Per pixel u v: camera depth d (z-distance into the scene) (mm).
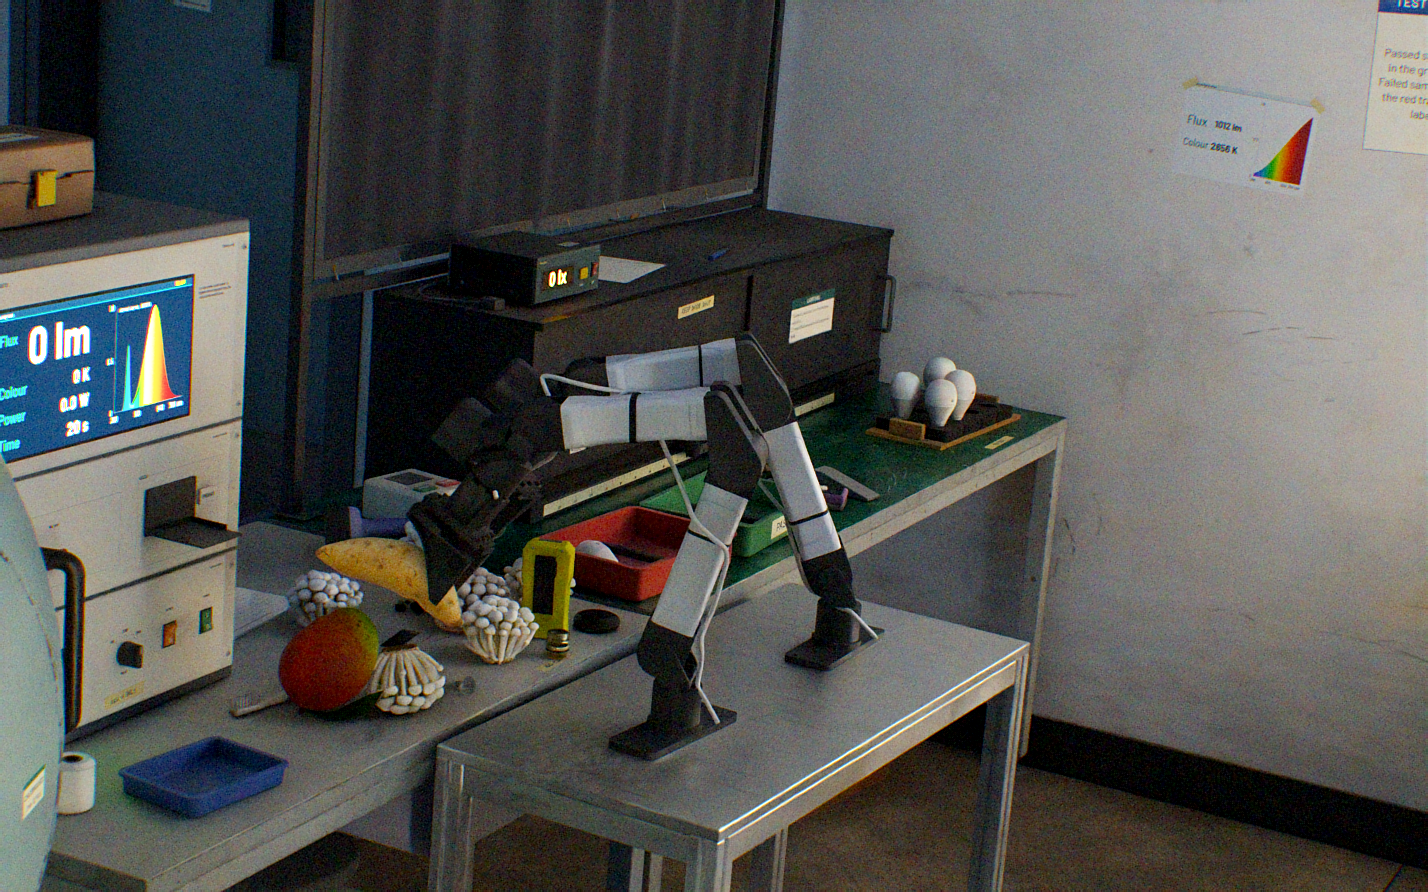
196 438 3101
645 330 4299
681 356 3448
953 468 4622
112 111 6362
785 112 5301
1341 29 4747
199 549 3148
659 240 4790
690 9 4863
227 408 3145
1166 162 4945
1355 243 4806
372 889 4458
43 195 2938
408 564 3151
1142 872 4816
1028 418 5061
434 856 3137
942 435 4767
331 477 6011
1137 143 4965
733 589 3829
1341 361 4858
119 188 6396
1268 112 4835
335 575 3467
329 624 3119
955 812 5023
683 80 4884
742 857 4723
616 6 4613
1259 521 4989
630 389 3138
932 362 4941
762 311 4675
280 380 6273
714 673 3438
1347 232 4809
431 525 3122
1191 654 5104
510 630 3402
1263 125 4844
